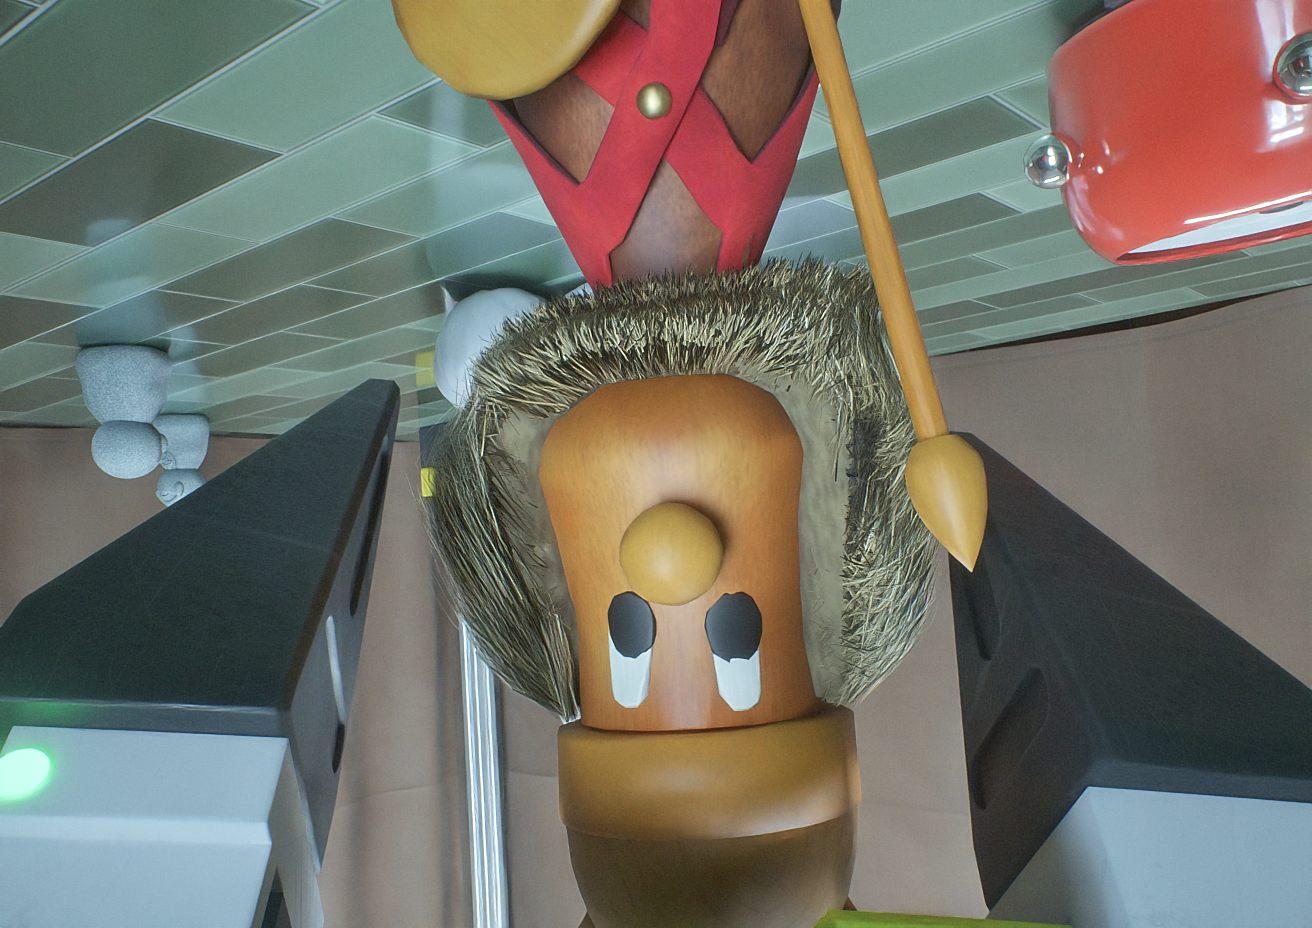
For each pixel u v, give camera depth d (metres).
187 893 0.097
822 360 0.139
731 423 0.139
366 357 0.616
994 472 0.151
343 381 0.681
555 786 0.955
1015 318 0.634
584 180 0.147
